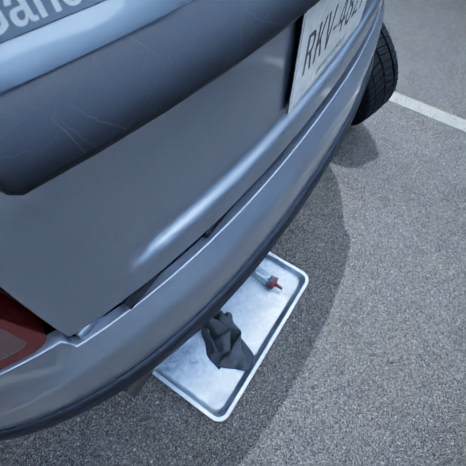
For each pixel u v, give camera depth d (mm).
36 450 935
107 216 299
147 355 508
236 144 418
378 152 1643
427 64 2091
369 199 1480
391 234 1384
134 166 297
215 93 326
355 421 1010
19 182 185
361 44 720
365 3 585
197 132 339
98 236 302
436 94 1925
